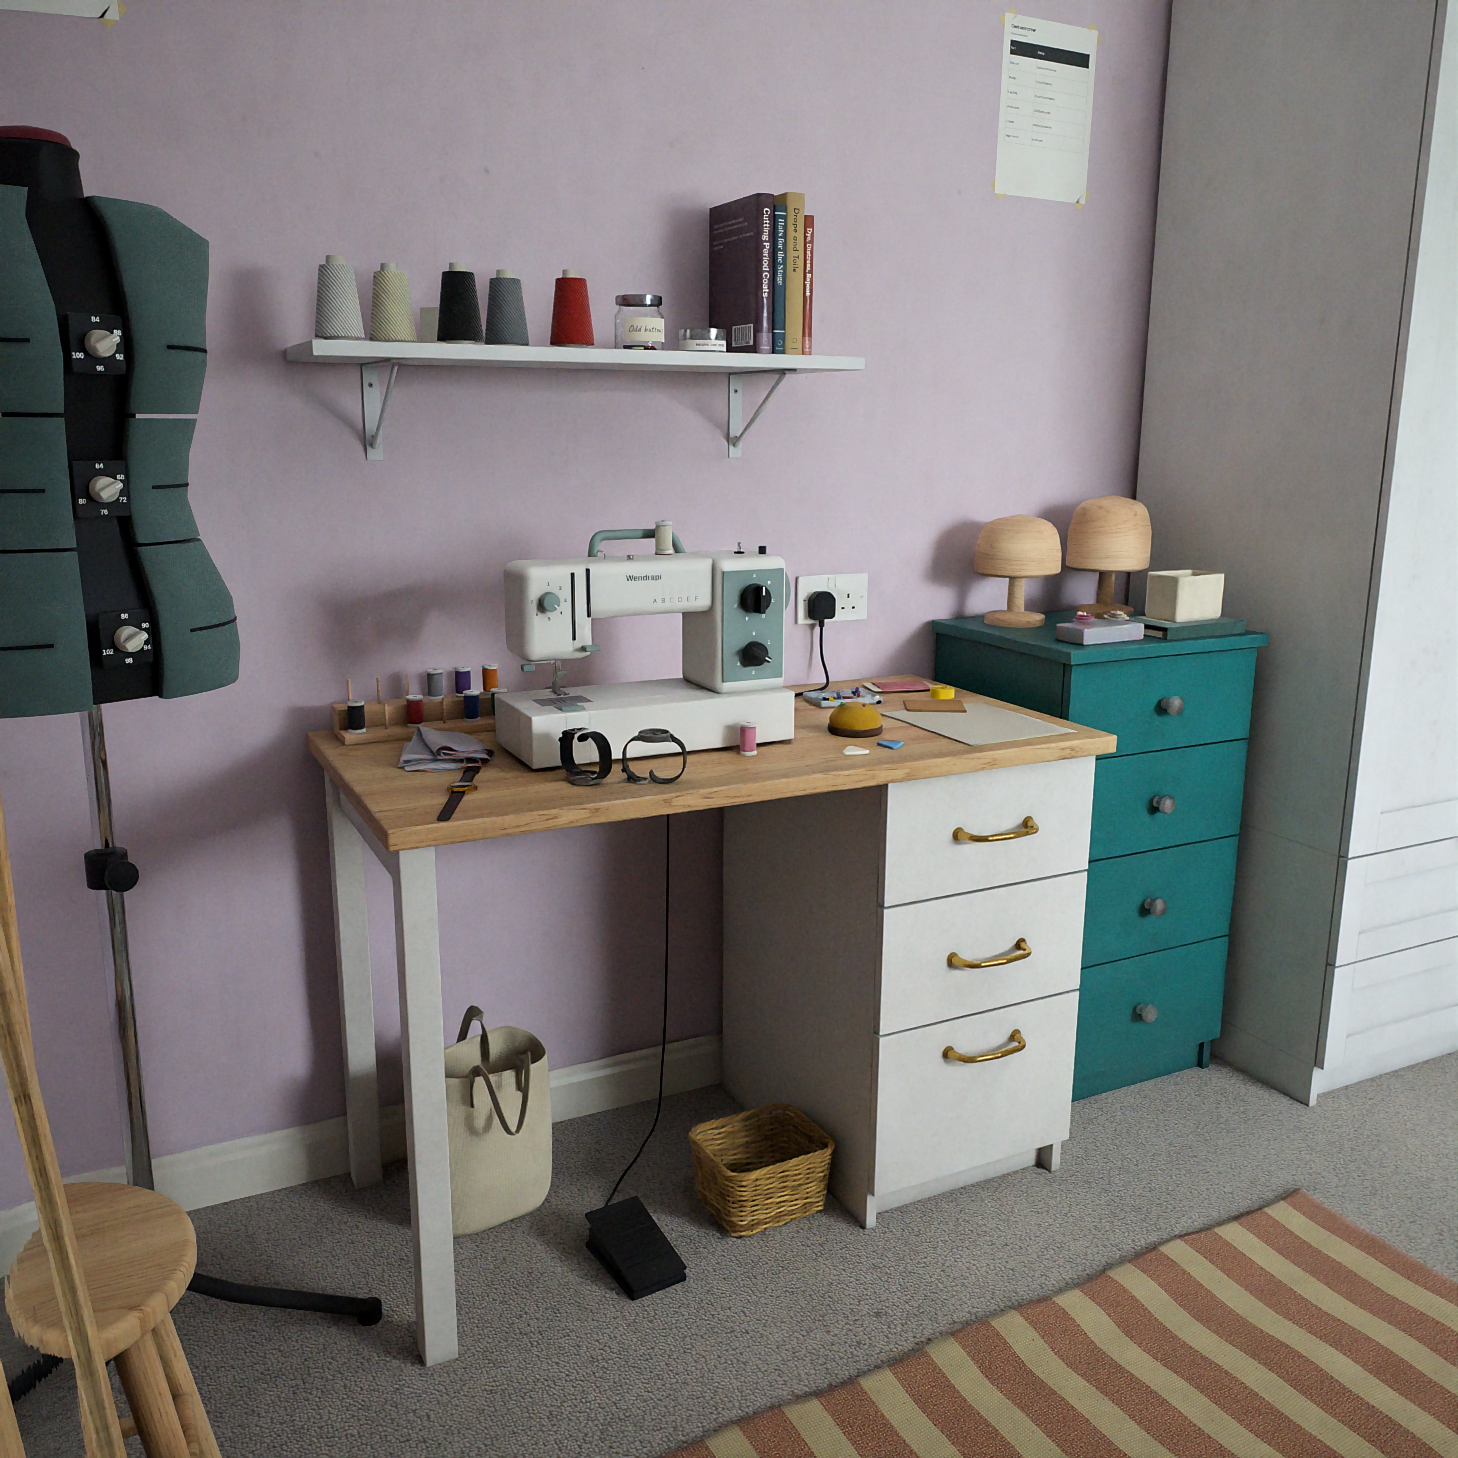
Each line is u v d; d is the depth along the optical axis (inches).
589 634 70.35
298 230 73.08
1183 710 89.79
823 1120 82.89
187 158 69.94
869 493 93.20
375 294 71.69
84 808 74.14
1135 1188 83.87
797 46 84.03
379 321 71.69
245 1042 80.99
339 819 77.83
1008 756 74.83
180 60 68.88
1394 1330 70.45
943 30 88.46
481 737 76.80
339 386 75.71
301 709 78.44
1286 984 94.75
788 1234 78.91
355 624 78.86
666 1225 79.72
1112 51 94.87
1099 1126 91.25
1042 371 97.81
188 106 69.47
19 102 66.11
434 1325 67.24
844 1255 76.95
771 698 74.53
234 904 78.99
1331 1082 96.22
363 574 78.48
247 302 72.65
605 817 64.11
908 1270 75.62
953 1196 82.89
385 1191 83.06
